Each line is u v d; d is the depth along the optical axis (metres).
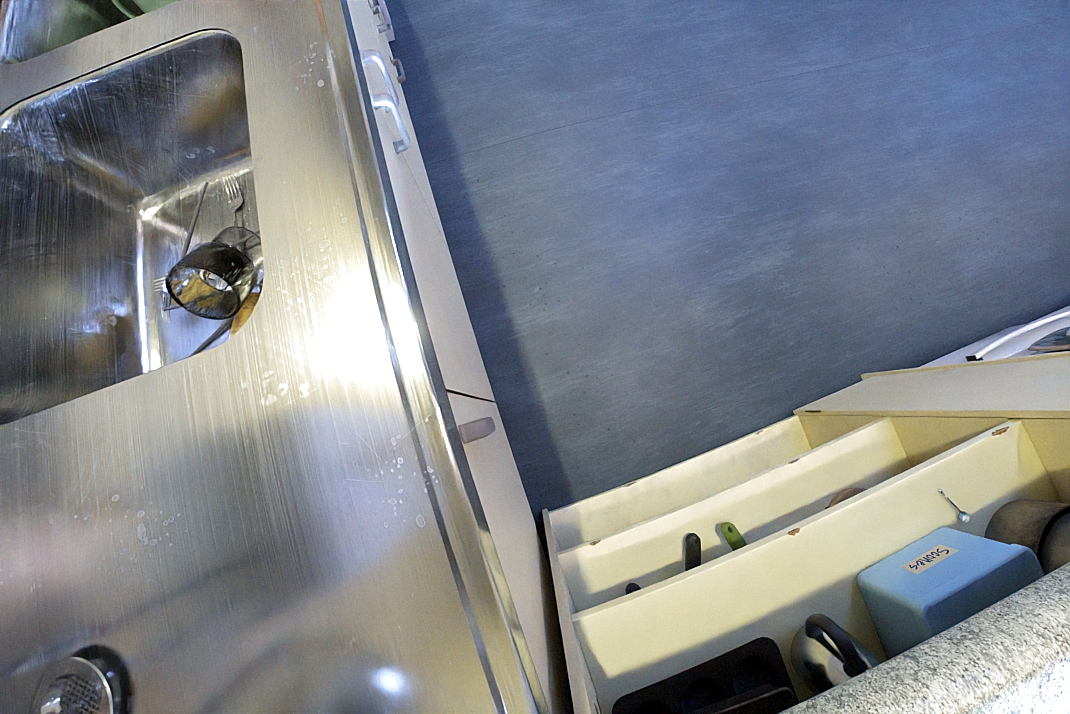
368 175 0.279
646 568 0.695
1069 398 0.477
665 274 1.204
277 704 0.208
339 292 0.264
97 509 0.234
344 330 0.258
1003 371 0.681
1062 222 1.228
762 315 1.170
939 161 1.290
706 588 0.475
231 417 0.247
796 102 1.350
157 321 0.445
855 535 0.482
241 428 0.245
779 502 0.714
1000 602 0.233
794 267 1.203
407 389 0.244
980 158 1.292
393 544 0.229
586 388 1.134
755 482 0.724
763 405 1.111
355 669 0.212
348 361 0.254
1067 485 0.469
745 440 1.033
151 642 0.216
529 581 0.484
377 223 0.269
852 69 1.388
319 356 0.255
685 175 1.281
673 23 1.443
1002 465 0.495
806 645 0.431
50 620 0.218
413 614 0.219
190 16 0.334
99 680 0.203
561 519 1.002
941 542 0.448
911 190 1.263
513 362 1.154
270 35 0.323
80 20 0.450
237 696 0.209
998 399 0.572
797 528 0.489
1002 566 0.382
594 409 1.121
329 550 0.228
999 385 0.624
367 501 0.234
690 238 1.229
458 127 1.339
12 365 0.296
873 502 0.491
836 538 0.482
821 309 1.171
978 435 0.521
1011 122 1.329
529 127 1.332
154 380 0.253
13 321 0.305
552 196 1.269
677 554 0.699
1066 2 1.484
